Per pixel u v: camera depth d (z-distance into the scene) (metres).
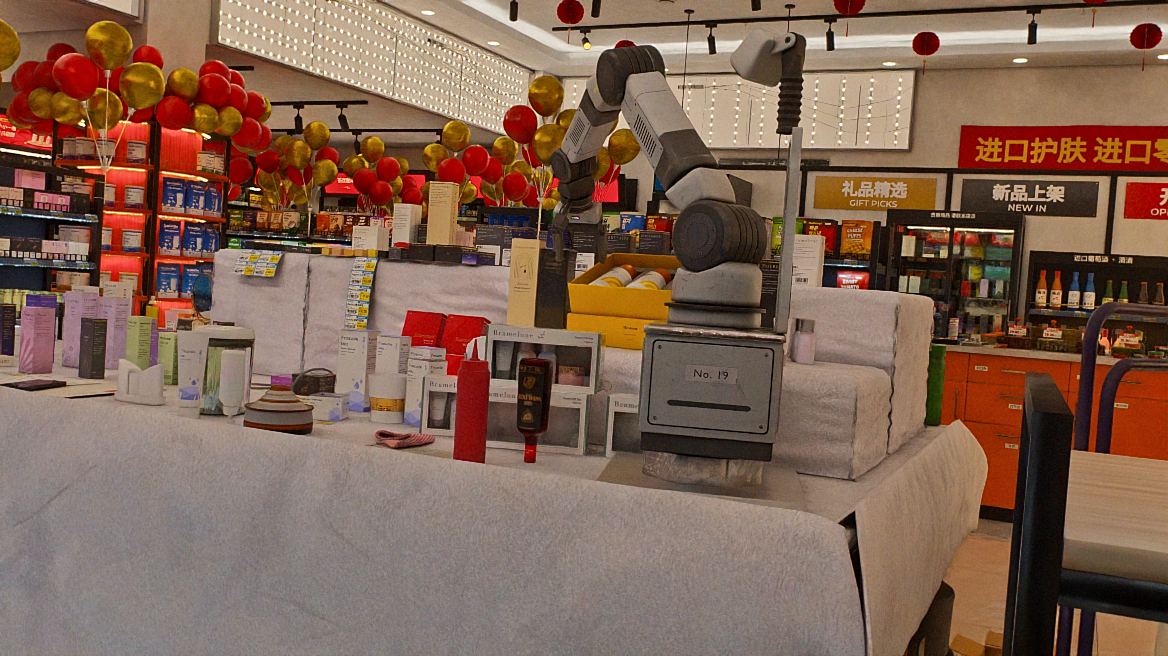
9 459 1.980
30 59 8.219
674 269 2.308
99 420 1.928
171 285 7.687
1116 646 3.460
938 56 10.675
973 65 10.962
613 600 1.448
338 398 2.107
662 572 1.426
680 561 1.421
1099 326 2.146
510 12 9.934
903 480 1.790
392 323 2.692
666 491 1.470
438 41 10.981
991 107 11.001
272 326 2.864
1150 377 5.036
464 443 1.705
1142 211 7.239
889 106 11.435
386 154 14.296
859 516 1.456
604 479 1.590
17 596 1.968
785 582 1.360
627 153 7.002
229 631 1.747
